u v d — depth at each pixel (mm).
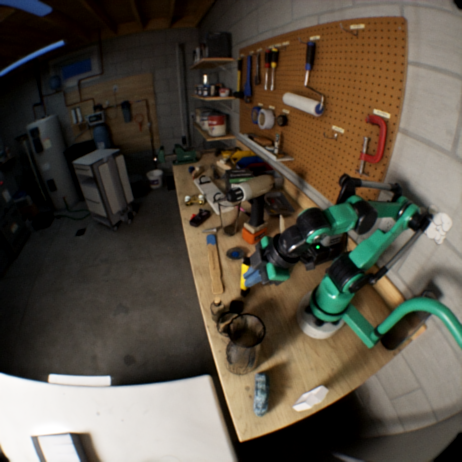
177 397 408
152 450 280
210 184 1167
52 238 2206
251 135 1336
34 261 1858
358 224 277
